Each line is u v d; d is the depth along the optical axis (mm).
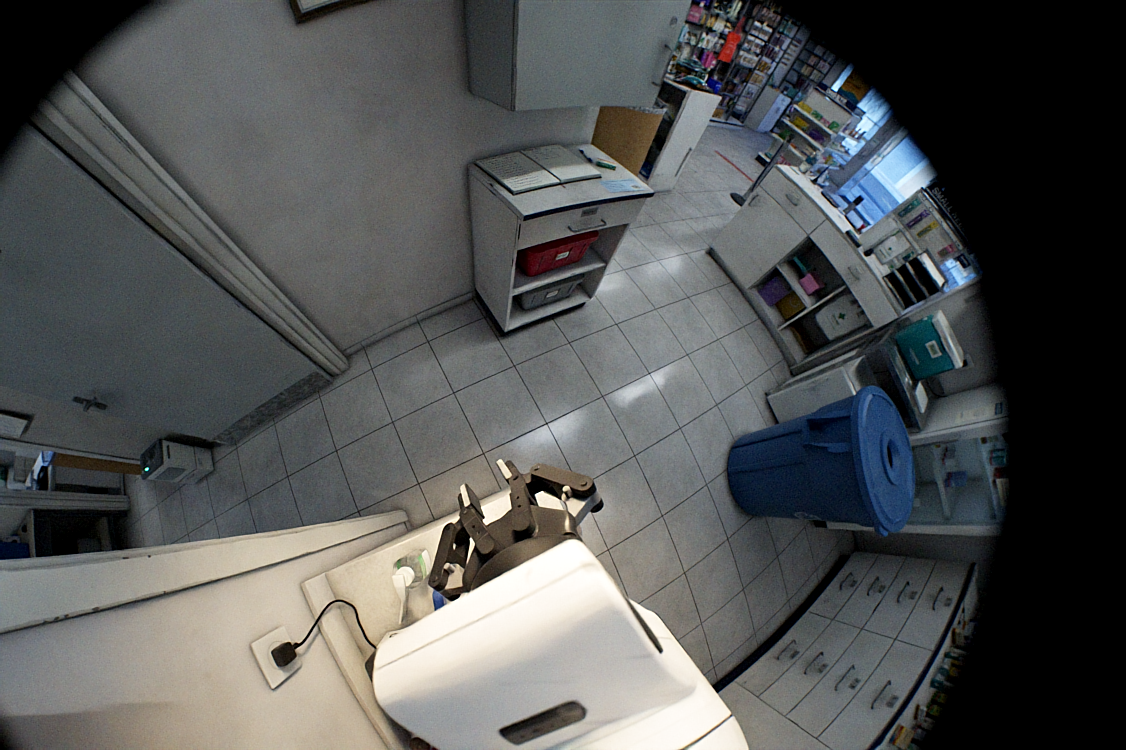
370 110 508
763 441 1095
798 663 771
